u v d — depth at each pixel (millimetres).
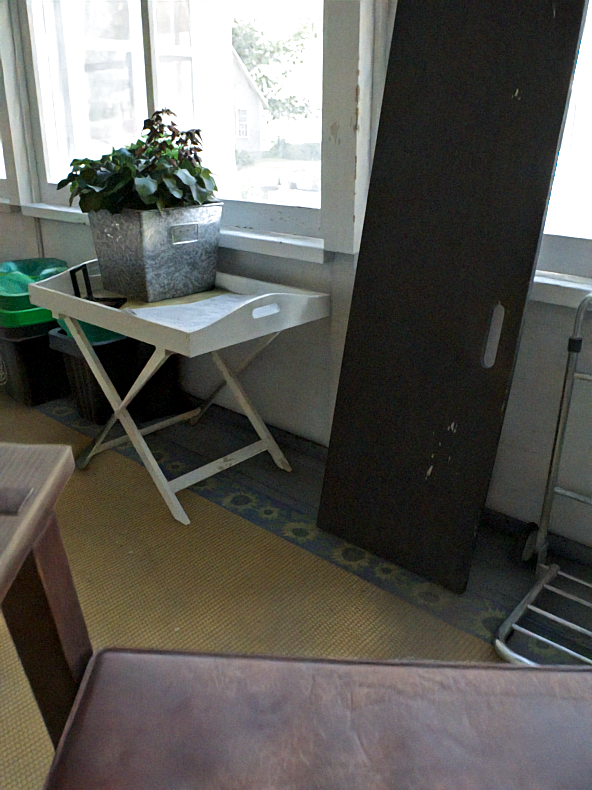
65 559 503
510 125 1171
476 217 1229
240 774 448
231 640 1216
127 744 468
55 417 2135
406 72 1293
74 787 444
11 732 1022
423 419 1342
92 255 2371
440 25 1237
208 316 1575
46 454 500
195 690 507
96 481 1756
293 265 1751
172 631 1237
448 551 1332
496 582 1376
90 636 1223
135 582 1370
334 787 440
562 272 1308
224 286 1836
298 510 1624
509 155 1177
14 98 2368
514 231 1185
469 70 1209
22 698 1085
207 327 1334
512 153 1173
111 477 1776
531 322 1361
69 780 448
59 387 2249
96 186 1571
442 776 445
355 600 1319
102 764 456
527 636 1220
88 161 1651
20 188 2475
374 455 1427
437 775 445
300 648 1198
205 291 1821
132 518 1593
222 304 1681
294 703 498
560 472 1415
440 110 1255
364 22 1361
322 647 1200
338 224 1539
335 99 1445
